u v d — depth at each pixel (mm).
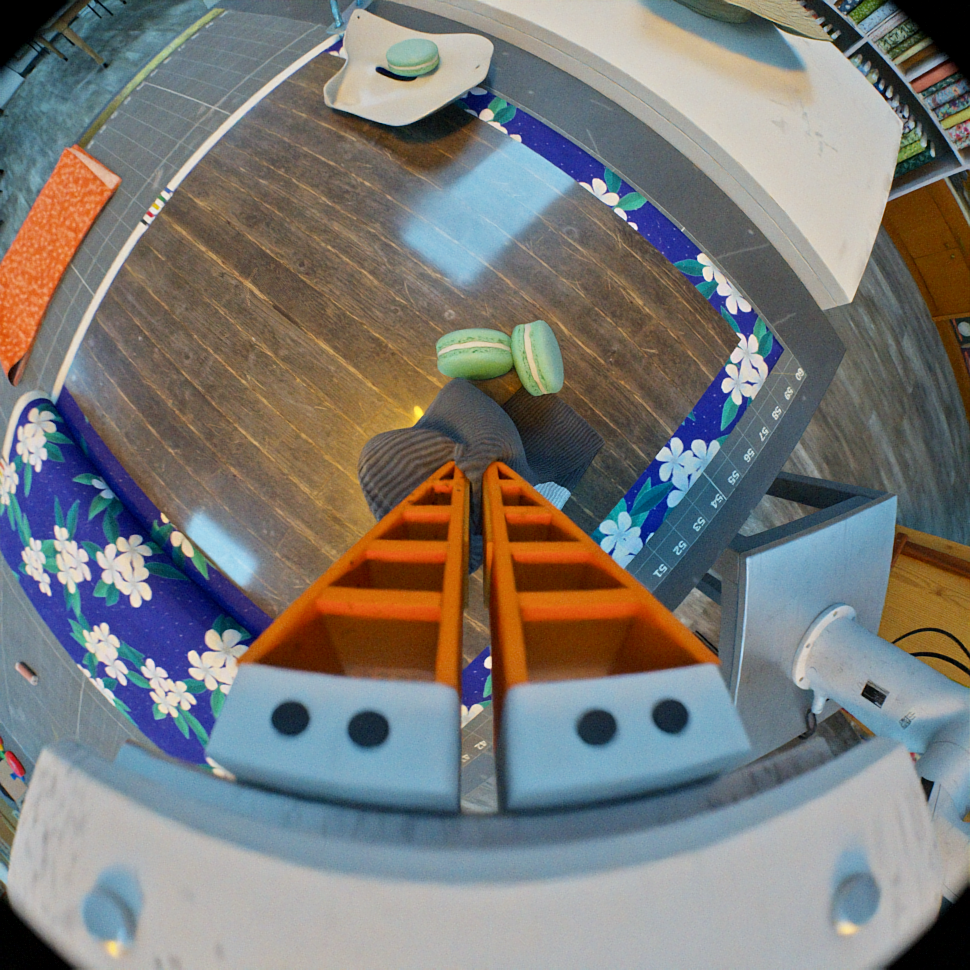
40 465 213
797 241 240
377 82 208
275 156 231
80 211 213
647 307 263
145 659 240
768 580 337
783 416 281
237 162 229
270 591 285
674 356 269
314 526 278
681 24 184
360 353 262
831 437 1234
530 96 233
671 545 293
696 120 210
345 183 240
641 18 185
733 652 369
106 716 309
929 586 687
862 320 1161
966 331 981
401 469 97
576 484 279
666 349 268
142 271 239
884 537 341
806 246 235
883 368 1197
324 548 281
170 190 228
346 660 58
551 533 76
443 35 201
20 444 207
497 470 95
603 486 282
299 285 252
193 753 255
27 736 326
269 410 265
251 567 282
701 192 250
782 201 222
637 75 202
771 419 281
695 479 285
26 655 295
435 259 254
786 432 283
